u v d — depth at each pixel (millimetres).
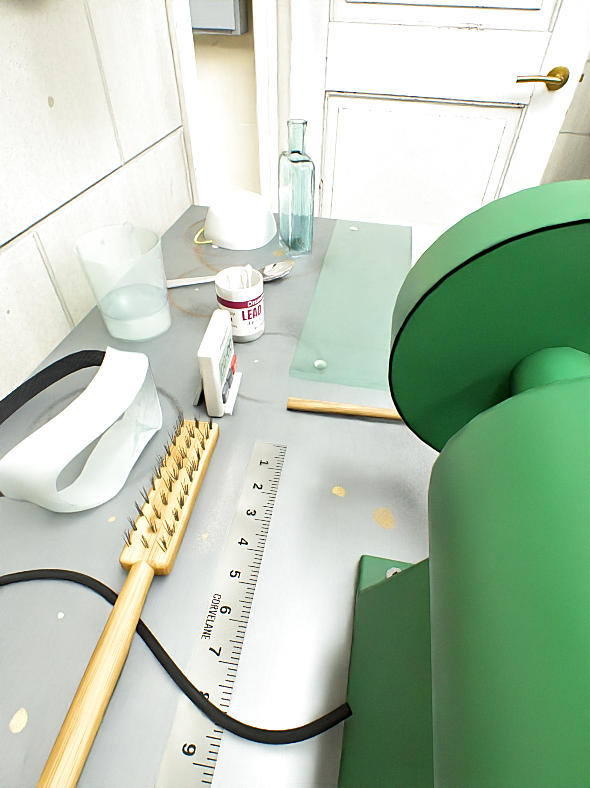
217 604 305
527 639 114
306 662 282
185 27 686
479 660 124
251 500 365
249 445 408
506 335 237
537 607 117
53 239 492
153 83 646
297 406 434
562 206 205
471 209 1584
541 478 139
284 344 518
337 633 295
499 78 1314
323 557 332
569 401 152
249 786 239
